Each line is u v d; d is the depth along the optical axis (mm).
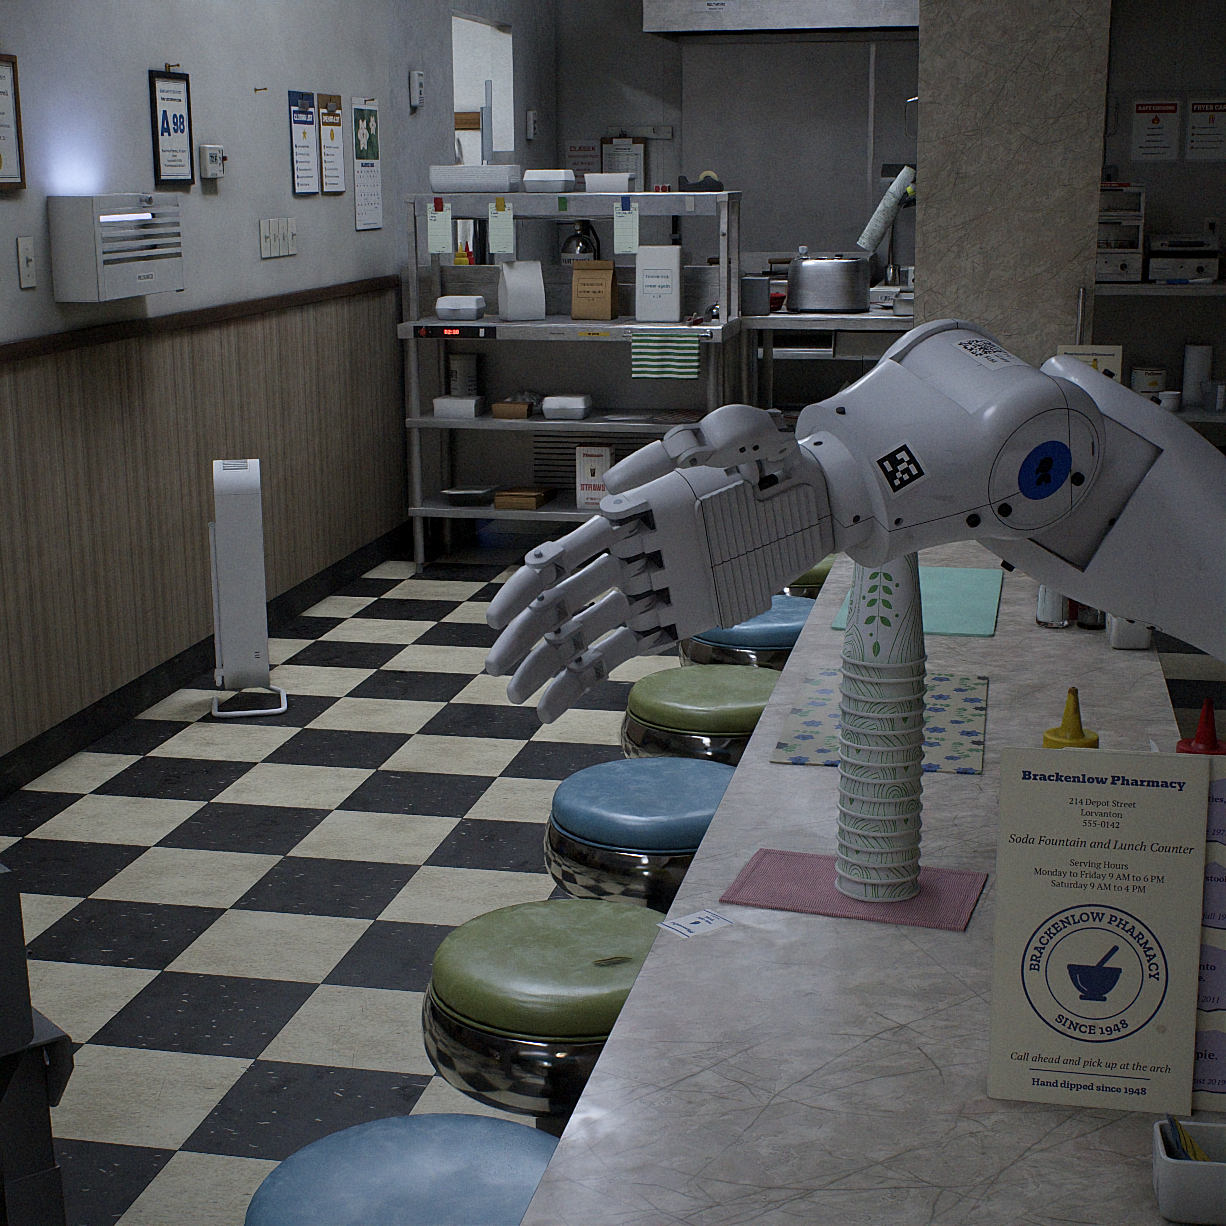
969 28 5188
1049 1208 1256
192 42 5319
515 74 8693
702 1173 1303
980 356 868
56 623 4681
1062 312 5448
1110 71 8923
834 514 850
